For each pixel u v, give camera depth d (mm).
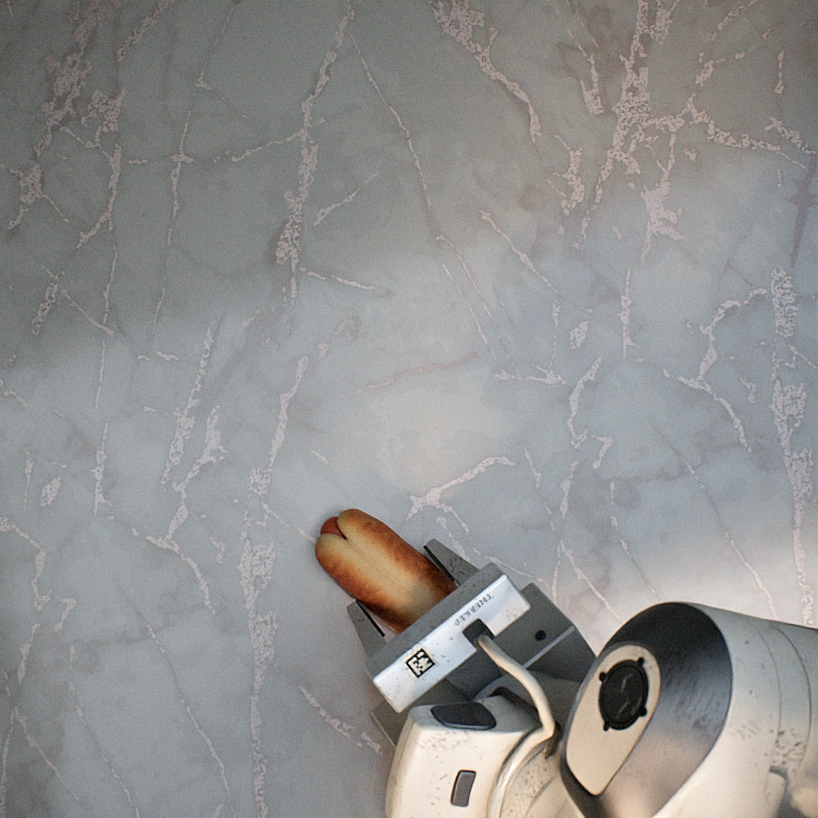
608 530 1010
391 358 1038
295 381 1035
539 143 1072
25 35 1093
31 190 1067
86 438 1027
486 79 1083
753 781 669
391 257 1054
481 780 770
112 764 979
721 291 1047
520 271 1051
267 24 1094
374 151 1072
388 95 1081
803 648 706
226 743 982
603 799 685
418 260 1053
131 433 1028
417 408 1030
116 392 1034
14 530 1013
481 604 802
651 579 1003
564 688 798
